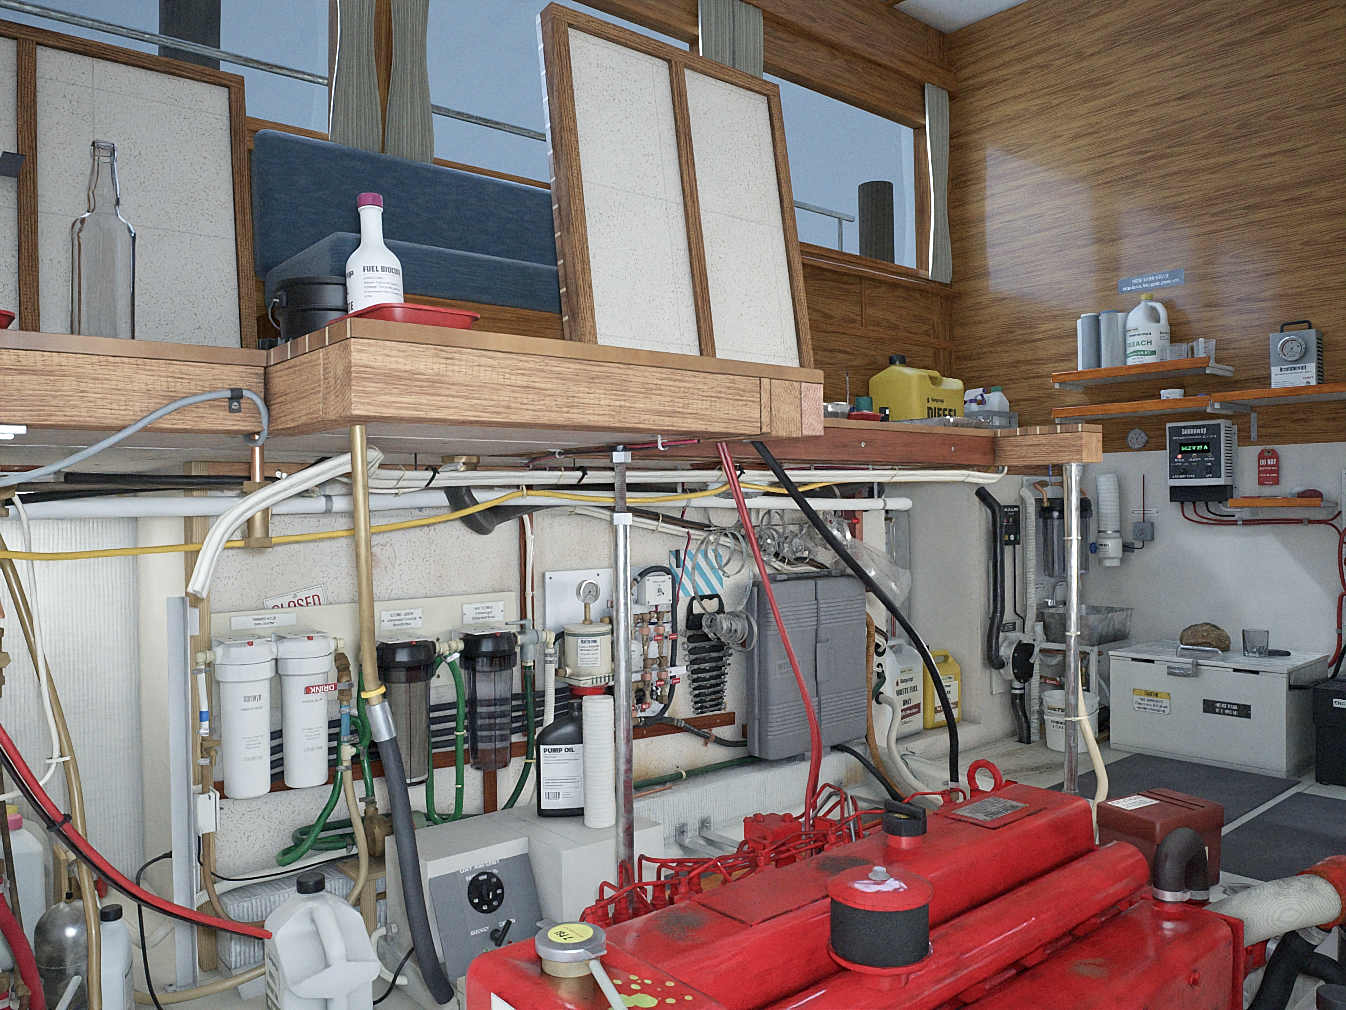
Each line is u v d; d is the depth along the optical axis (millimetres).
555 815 2004
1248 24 3570
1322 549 3414
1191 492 3694
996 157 4385
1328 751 3024
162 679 2202
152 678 2276
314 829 1946
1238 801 2868
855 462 2318
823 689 2864
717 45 3584
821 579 2874
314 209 2573
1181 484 3703
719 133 2201
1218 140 3662
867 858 1238
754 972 1011
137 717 2383
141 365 1063
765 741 2739
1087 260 4068
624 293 1954
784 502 2684
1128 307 3939
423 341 1005
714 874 2390
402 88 2808
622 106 2027
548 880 1842
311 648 1932
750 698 2783
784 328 2239
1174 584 3810
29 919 1900
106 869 1135
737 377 1286
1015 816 1382
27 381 994
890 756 2930
